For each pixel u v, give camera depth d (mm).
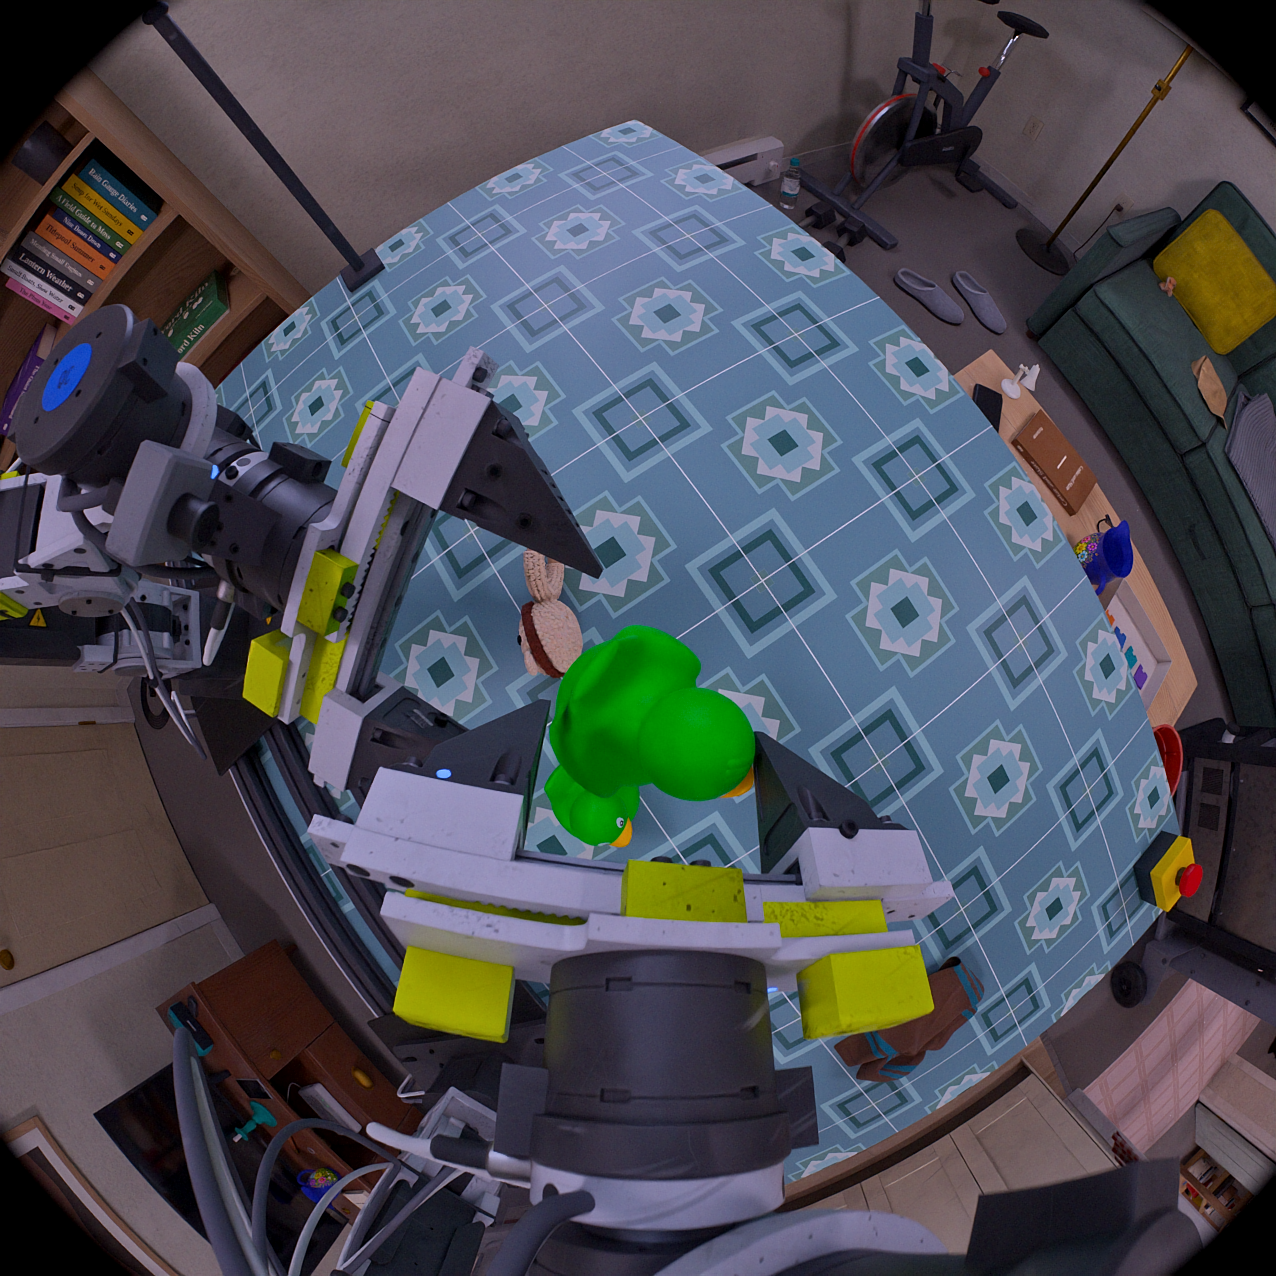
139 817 1158
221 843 1282
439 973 104
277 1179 576
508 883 107
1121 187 749
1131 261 809
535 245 477
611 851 428
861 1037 391
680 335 455
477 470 156
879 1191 877
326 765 183
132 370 78
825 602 430
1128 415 978
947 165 1271
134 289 466
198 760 1306
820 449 438
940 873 405
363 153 609
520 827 131
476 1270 578
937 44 696
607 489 449
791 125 1078
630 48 631
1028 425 759
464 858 109
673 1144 61
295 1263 50
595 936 92
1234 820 712
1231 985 547
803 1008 106
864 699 422
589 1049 81
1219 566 889
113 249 293
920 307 1235
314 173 578
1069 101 603
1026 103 767
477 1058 368
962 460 428
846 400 440
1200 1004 944
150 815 1215
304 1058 935
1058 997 378
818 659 427
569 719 195
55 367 63
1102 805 393
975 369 794
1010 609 416
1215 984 611
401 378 475
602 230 473
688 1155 59
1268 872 534
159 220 314
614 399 455
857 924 123
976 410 430
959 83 910
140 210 280
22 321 259
